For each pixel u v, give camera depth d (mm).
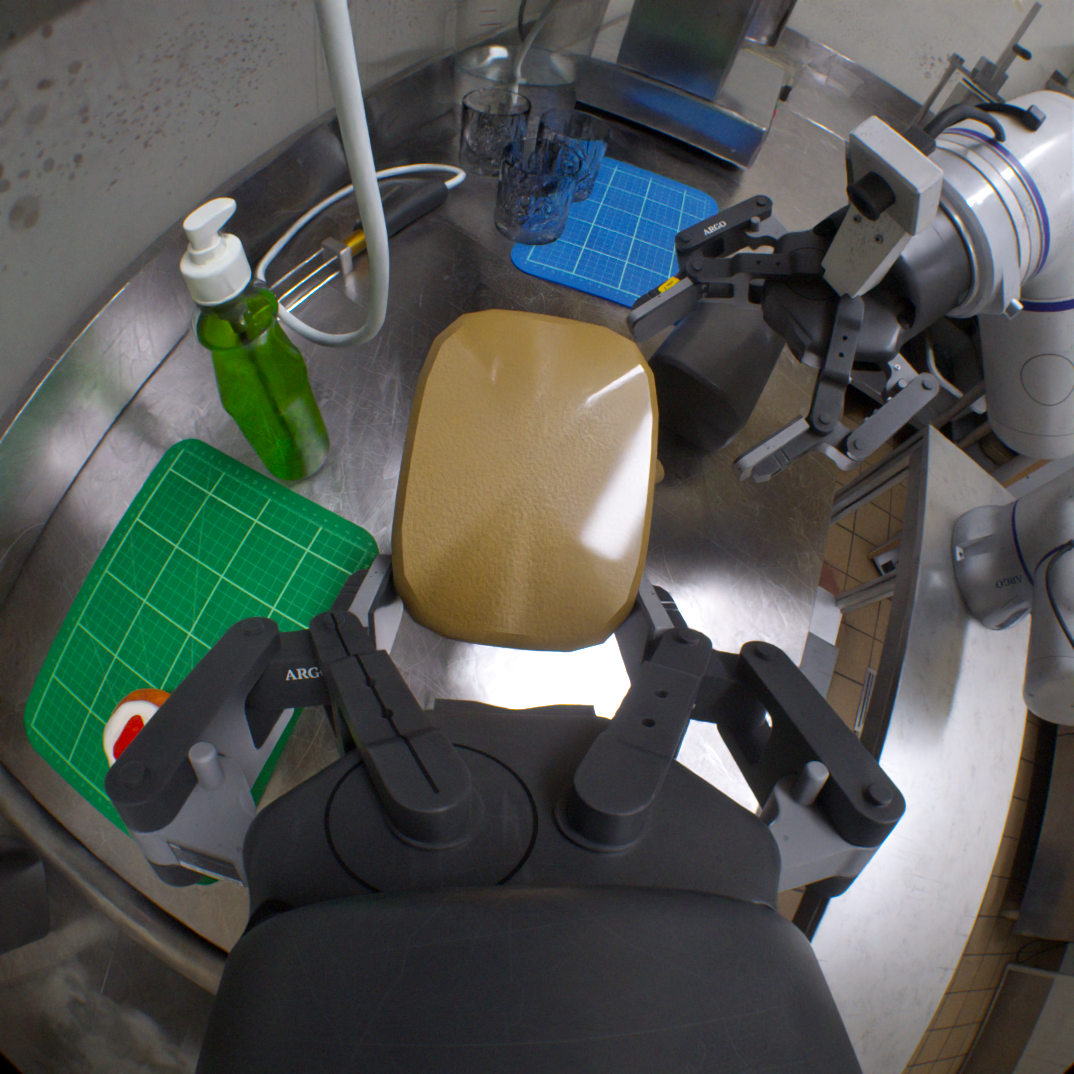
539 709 97
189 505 360
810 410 226
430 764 69
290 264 467
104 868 251
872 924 427
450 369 137
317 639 107
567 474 139
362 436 410
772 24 481
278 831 61
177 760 67
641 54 555
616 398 142
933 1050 873
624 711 88
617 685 371
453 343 138
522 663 366
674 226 581
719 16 460
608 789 68
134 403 384
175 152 304
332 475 393
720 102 593
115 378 352
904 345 1676
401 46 469
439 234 511
